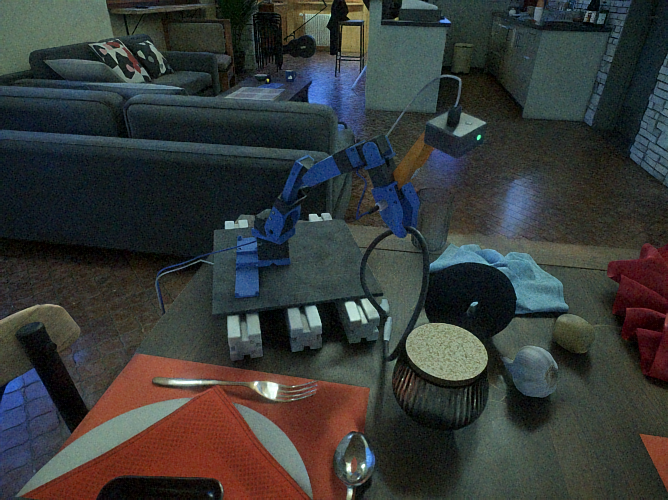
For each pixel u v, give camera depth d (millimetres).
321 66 7603
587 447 454
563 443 458
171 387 511
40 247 2249
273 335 591
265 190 1807
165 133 1914
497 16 6456
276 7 8399
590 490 415
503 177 3227
